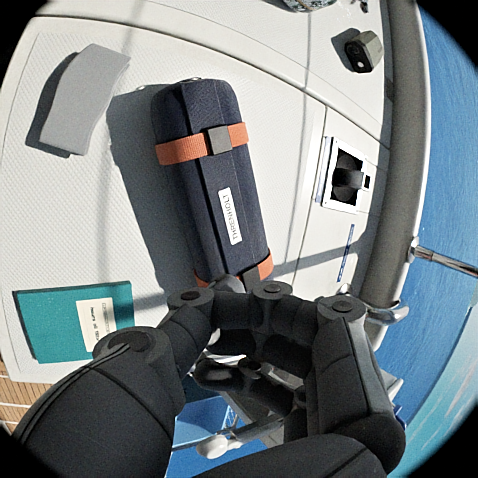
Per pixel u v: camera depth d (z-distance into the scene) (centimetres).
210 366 10.5
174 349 7.0
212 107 24.0
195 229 27.9
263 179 37.6
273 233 41.2
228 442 47.0
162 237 31.9
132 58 23.8
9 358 23.1
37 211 23.0
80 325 27.3
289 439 7.4
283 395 9.4
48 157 22.3
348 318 7.3
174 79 27.2
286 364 9.4
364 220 55.6
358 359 5.6
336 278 54.7
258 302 9.3
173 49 26.0
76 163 24.2
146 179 29.0
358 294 63.2
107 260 28.8
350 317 7.3
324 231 48.2
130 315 30.7
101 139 25.0
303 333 8.2
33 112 19.8
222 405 98.9
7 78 16.5
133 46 23.3
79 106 20.7
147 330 7.1
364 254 59.4
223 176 26.7
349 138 46.3
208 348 10.4
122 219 28.7
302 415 8.2
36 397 128.1
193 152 24.3
